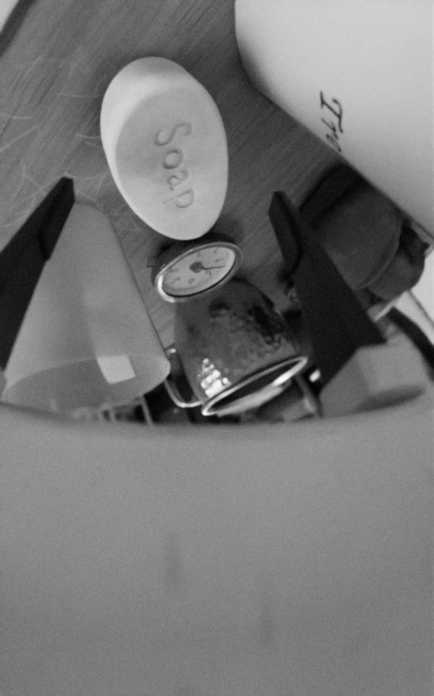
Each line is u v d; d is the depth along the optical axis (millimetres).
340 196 205
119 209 178
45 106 132
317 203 216
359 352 54
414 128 67
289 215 104
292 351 203
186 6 129
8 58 115
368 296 370
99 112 142
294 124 190
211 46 144
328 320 69
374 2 70
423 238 389
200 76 150
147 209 147
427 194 70
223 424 2819
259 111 175
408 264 281
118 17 123
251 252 254
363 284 198
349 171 206
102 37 125
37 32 114
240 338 204
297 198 235
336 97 92
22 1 106
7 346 66
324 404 60
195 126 130
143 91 107
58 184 110
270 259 273
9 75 119
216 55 147
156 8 126
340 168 215
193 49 142
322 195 215
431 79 59
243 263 259
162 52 137
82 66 128
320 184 237
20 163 141
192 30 136
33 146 139
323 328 70
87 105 139
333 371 62
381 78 73
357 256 182
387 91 72
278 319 224
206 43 142
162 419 2433
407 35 63
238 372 189
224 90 159
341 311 66
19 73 120
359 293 379
